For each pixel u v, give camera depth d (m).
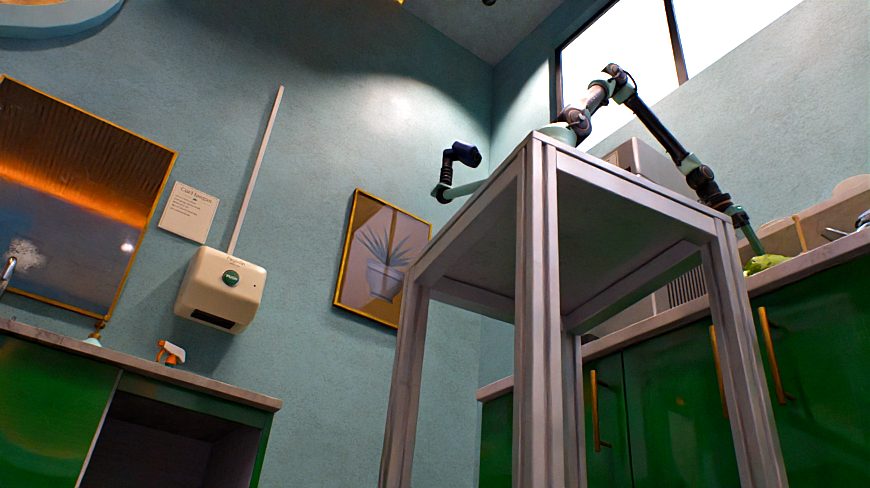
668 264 1.084
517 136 3.461
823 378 0.997
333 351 2.513
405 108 3.379
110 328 2.066
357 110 3.159
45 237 2.043
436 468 2.567
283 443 2.242
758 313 1.084
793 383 1.033
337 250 2.729
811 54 2.079
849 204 1.571
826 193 1.847
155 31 2.649
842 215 1.608
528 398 0.697
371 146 3.111
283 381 2.338
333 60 3.207
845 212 1.597
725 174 2.180
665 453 1.177
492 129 3.736
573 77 3.355
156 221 2.308
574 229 1.076
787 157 2.002
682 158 1.465
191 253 2.335
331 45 3.245
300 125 2.900
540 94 3.433
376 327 2.682
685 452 1.144
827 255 1.048
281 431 2.256
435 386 2.735
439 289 1.209
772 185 2.008
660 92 2.732
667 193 0.988
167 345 2.052
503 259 1.168
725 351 0.913
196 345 2.206
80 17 2.403
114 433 1.931
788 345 1.064
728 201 1.424
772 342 1.049
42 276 1.991
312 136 2.915
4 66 2.218
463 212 1.061
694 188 1.473
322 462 2.297
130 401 1.800
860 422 0.931
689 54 2.673
